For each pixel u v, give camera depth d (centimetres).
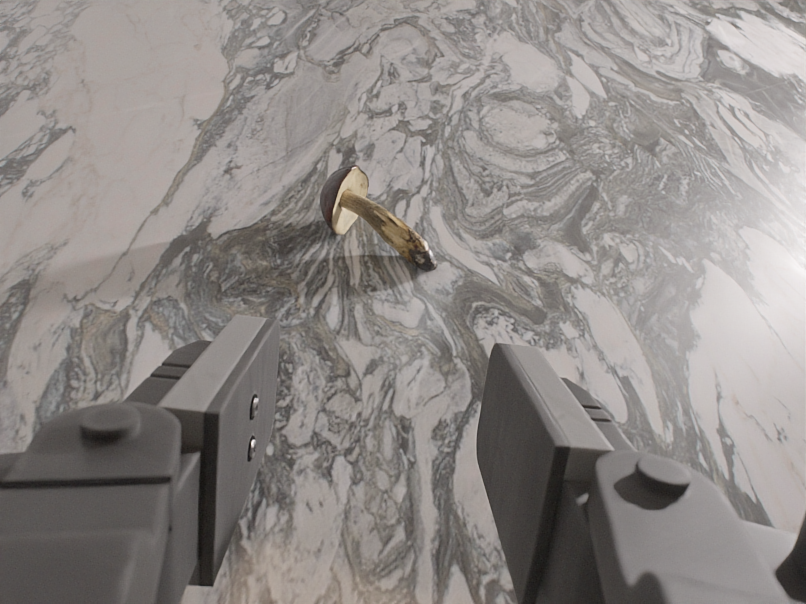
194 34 40.9
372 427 22.5
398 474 21.4
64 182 28.6
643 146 41.5
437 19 50.3
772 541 5.6
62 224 26.7
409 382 24.2
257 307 25.5
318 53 42.2
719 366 28.1
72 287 24.4
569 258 31.5
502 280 29.4
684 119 45.8
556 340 27.3
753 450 25.0
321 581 18.5
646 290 30.9
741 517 22.7
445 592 18.9
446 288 28.3
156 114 33.7
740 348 29.2
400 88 40.9
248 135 33.9
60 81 34.3
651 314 29.7
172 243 27.1
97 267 25.4
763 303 31.9
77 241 26.2
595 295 29.9
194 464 5.8
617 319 29.0
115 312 24.0
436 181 34.1
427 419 23.2
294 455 21.2
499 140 38.5
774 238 36.6
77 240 26.2
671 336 28.9
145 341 23.3
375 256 28.9
